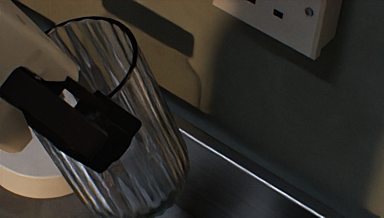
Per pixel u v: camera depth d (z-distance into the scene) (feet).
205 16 2.753
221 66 2.819
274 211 2.836
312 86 2.649
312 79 2.635
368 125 2.601
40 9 3.186
